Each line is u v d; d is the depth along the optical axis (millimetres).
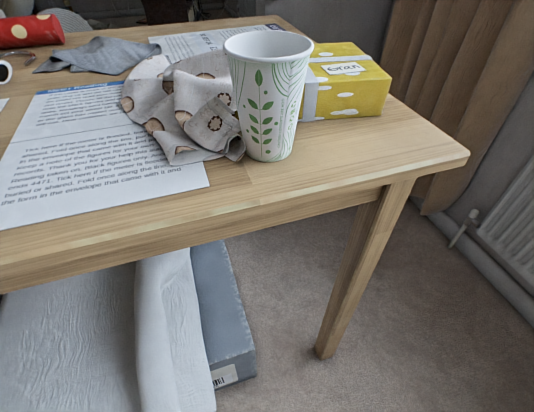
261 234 1198
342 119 381
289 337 907
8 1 1029
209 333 700
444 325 929
